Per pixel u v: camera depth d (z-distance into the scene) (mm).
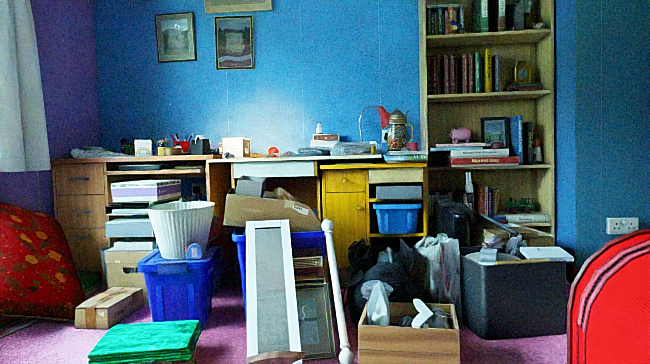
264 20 3122
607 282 379
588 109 2430
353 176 2565
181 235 1924
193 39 3156
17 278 1944
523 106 2951
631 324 304
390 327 1487
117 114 3269
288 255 1809
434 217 2578
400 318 1733
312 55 3100
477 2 2796
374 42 3052
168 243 1933
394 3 3025
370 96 3074
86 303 2044
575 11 2411
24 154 2515
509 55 2943
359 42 3063
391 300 1767
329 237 1882
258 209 1950
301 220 1981
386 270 1836
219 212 2780
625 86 2405
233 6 3105
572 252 2514
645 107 2400
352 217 2578
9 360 1701
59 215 2733
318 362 1615
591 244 2465
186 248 1938
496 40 2835
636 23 2383
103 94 3272
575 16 2413
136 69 3236
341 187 2576
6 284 1893
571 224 2519
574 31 2428
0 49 2243
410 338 1476
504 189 2991
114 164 2769
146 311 2226
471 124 2991
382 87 3063
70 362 1669
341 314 1666
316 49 3095
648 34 2379
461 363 1576
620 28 2392
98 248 2718
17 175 2529
